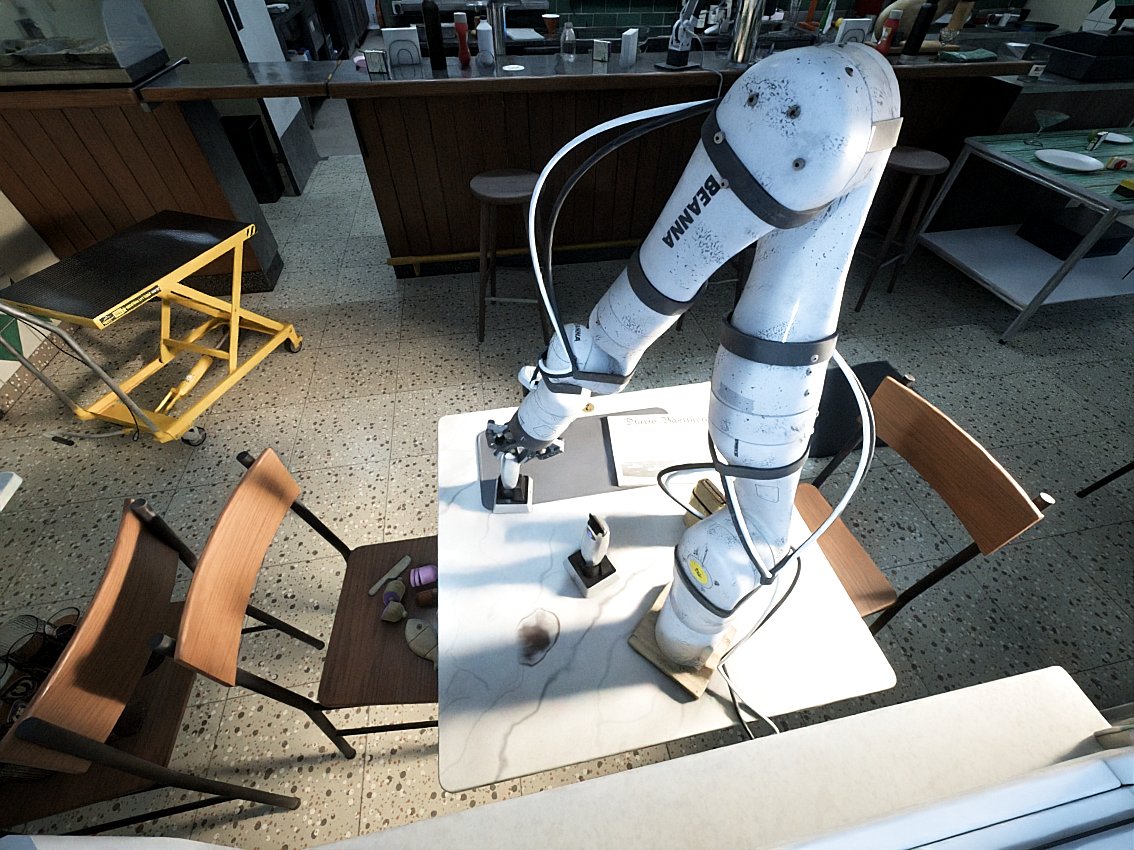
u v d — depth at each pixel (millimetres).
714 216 315
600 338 480
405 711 1326
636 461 1000
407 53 2128
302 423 2056
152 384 2209
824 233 340
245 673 794
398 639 1032
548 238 448
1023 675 518
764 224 298
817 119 249
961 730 480
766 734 1300
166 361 2139
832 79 242
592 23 3827
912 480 1893
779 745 470
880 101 265
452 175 2507
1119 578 1622
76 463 1894
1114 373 2356
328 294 2739
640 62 2259
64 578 1572
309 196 3655
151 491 1808
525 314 2631
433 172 2479
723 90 2459
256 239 2633
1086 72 2527
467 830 423
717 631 616
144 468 1881
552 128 2437
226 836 1143
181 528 1704
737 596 506
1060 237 2659
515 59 2267
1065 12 4048
